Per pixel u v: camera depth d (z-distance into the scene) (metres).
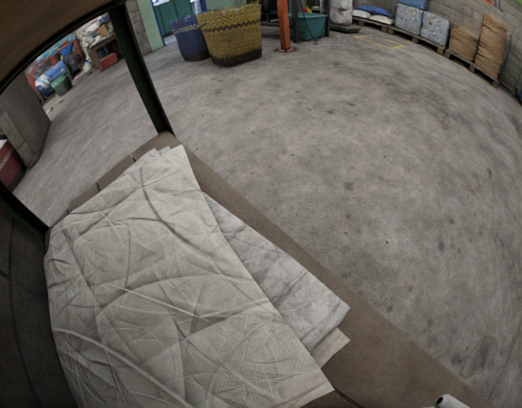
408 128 0.869
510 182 0.632
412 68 1.388
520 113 1.157
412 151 0.780
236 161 0.816
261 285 0.267
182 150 0.422
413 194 0.662
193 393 0.183
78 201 0.482
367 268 0.547
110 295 0.256
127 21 0.304
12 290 0.205
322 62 1.372
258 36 1.322
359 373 0.233
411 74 1.292
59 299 0.247
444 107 1.002
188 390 0.185
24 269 0.286
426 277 0.500
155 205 0.343
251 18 1.145
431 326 0.419
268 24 1.769
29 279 0.289
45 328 0.250
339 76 1.207
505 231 0.508
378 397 0.203
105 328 0.227
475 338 0.348
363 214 0.641
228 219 0.330
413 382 0.202
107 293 0.258
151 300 0.254
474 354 0.319
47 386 0.134
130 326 0.231
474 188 0.643
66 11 0.108
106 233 0.320
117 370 0.193
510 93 1.574
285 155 0.810
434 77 1.311
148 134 1.018
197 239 0.301
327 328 0.229
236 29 1.173
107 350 0.208
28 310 0.227
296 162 0.785
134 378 0.189
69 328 0.219
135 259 0.290
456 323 0.399
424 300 0.465
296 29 1.618
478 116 0.971
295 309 0.247
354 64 1.351
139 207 0.344
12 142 0.898
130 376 0.190
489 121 0.946
